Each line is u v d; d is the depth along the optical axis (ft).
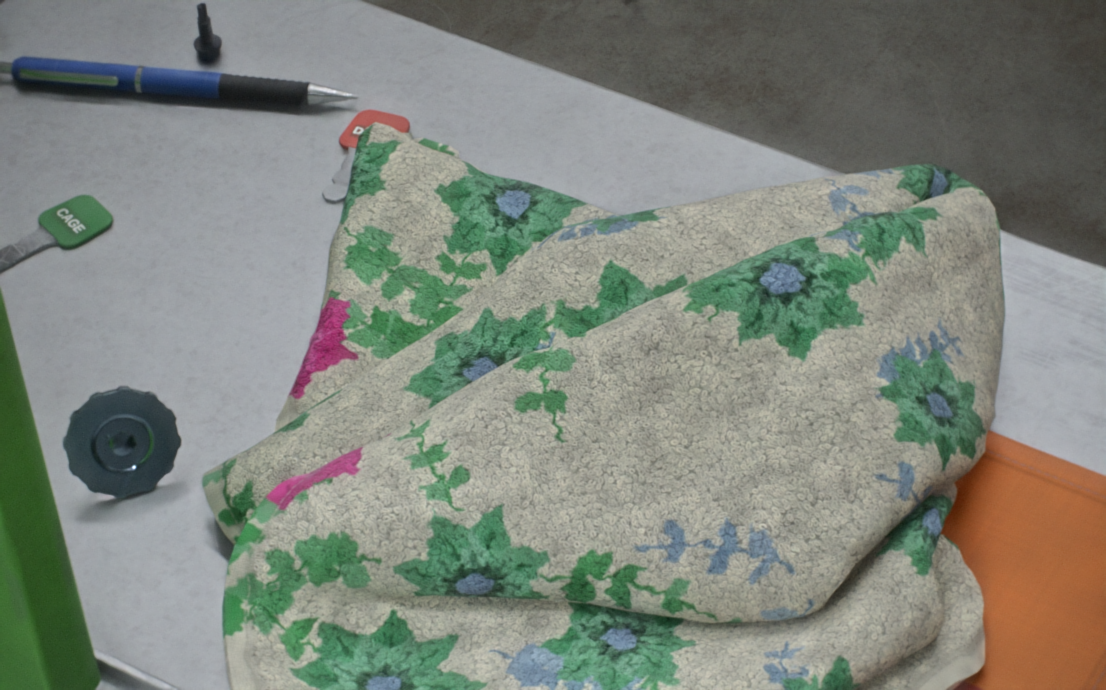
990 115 8.268
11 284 3.328
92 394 3.039
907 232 2.993
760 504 2.811
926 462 2.858
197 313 3.279
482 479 2.814
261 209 3.398
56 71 3.547
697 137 3.452
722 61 8.496
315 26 3.637
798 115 8.308
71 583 2.770
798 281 2.911
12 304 3.304
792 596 2.799
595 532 2.809
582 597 2.825
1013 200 8.009
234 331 3.255
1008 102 8.304
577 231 3.009
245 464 3.002
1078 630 2.881
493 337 2.975
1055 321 3.203
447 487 2.812
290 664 2.831
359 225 3.272
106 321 3.276
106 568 3.014
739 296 2.888
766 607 2.808
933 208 3.044
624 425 2.839
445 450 2.830
